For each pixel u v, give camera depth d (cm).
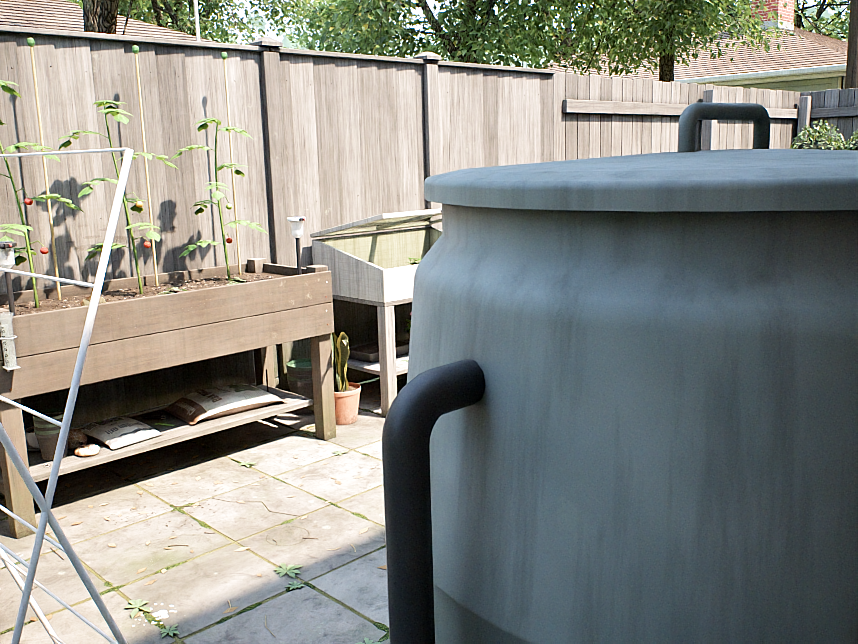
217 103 389.6
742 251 48.5
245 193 404.7
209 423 349.1
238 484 329.9
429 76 476.0
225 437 386.6
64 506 313.5
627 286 50.4
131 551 275.6
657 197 48.3
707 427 48.0
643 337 49.0
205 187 389.9
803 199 45.8
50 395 350.3
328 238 435.6
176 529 291.1
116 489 328.4
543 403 53.2
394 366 405.4
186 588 250.5
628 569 50.6
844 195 45.6
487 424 56.9
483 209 59.7
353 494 317.0
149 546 278.8
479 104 513.2
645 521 49.9
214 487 327.6
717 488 48.1
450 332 60.3
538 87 551.0
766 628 48.1
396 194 473.8
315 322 363.4
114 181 328.7
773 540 47.6
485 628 58.0
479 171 62.8
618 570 51.0
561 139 574.3
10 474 282.9
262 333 344.7
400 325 488.0
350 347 443.7
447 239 67.2
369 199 460.7
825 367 46.2
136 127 363.5
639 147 644.3
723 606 48.6
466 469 58.9
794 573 47.4
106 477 341.3
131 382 375.5
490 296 56.4
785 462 47.0
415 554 54.3
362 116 450.7
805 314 46.3
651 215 50.1
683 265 49.6
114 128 356.4
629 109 621.6
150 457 362.6
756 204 46.5
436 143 486.1
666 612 49.9
